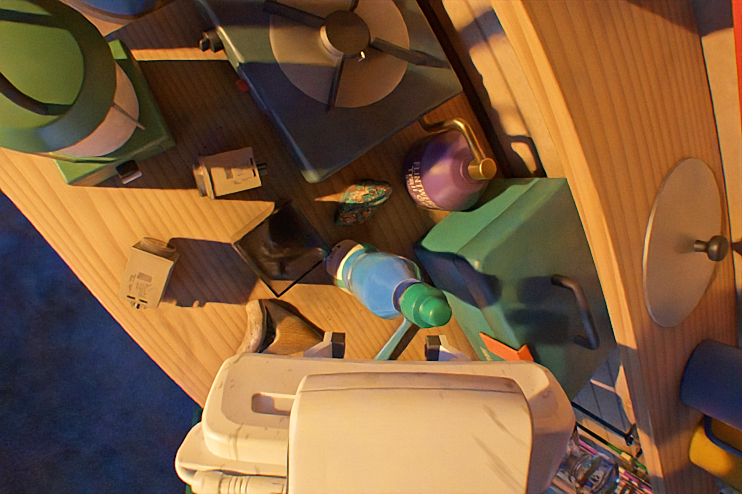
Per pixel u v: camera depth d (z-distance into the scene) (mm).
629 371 283
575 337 485
